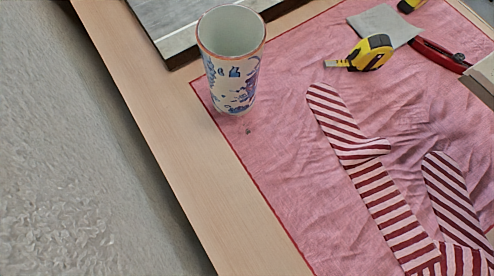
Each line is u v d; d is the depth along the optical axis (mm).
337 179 383
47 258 159
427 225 360
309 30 483
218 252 347
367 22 485
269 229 358
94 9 500
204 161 393
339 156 391
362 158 371
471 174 386
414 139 406
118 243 245
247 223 361
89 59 589
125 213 297
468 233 353
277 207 368
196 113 421
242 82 303
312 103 424
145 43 472
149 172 509
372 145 367
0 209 149
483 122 417
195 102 428
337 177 384
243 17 288
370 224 360
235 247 350
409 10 481
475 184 381
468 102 430
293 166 389
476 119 419
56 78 339
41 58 332
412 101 430
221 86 314
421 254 341
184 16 437
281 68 452
